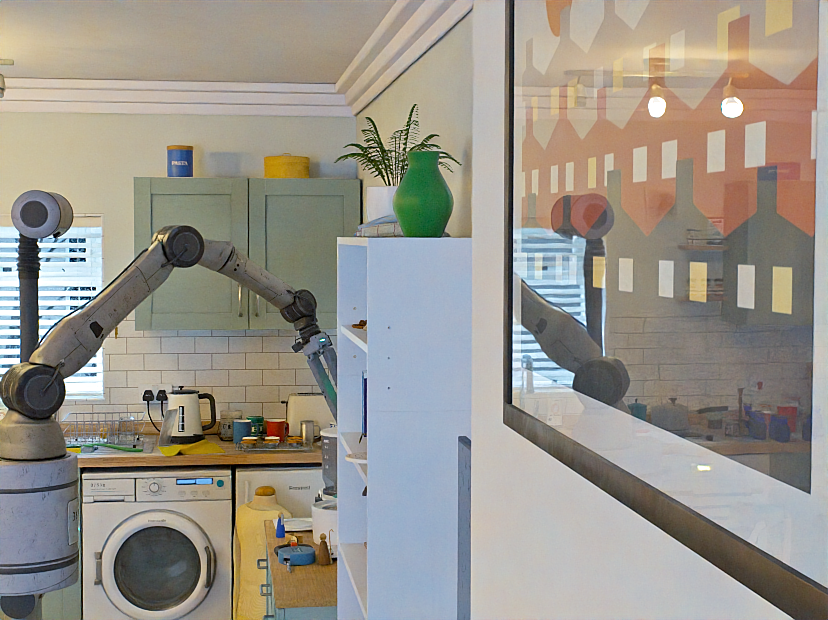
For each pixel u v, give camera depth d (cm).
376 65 497.7
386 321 296.2
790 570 68.4
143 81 610.8
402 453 298.1
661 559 95.8
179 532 567.9
